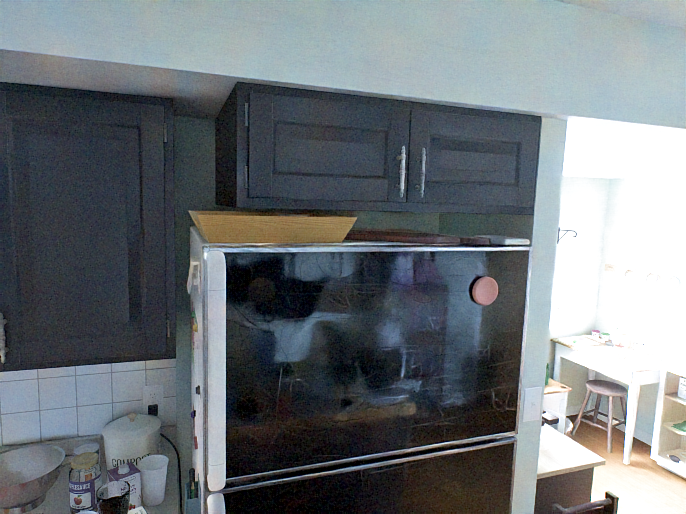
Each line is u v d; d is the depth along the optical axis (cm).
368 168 123.7
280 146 115.5
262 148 113.4
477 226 175.8
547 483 181.7
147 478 140.9
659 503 300.9
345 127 120.1
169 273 137.7
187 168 164.5
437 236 120.3
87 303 129.8
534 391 156.6
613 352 371.5
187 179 165.0
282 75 110.9
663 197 364.2
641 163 273.1
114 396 165.5
